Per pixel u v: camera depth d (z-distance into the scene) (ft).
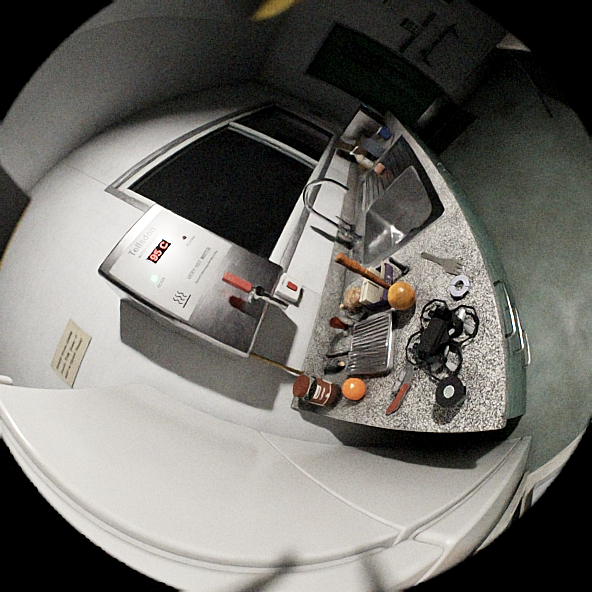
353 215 3.907
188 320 1.357
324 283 2.889
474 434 1.741
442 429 0.722
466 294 1.033
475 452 1.005
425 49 3.234
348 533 0.229
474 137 3.997
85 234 1.689
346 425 2.073
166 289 1.375
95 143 2.180
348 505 0.425
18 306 0.810
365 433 2.099
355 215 3.848
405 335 1.429
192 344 1.858
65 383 0.978
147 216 1.534
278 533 0.222
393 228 3.321
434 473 0.707
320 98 7.232
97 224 1.817
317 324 2.489
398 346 1.441
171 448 0.538
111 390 0.721
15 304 0.774
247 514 0.290
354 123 4.737
